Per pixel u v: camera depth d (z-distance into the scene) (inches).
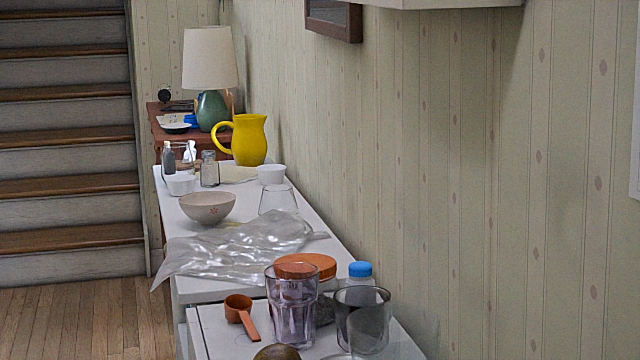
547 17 38.01
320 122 83.51
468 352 50.15
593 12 34.32
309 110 88.04
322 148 83.50
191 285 66.69
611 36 33.19
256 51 119.08
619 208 33.53
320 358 55.72
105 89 187.52
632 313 33.19
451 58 49.35
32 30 200.22
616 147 33.42
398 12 58.00
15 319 147.30
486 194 45.94
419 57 54.60
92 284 162.58
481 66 45.34
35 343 137.61
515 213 42.64
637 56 31.39
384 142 63.34
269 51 108.80
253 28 120.18
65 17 200.61
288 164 101.75
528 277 41.76
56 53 191.74
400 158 59.92
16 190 168.53
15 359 132.13
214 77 123.01
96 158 179.83
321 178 84.92
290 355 49.19
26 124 185.18
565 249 37.97
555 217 38.65
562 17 36.73
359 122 69.67
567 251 37.81
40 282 162.96
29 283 162.58
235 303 62.54
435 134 52.81
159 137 124.61
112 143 179.36
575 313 37.52
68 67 193.99
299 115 93.24
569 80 36.55
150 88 159.66
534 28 39.27
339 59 74.49
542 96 39.00
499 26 42.84
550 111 38.37
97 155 179.74
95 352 133.80
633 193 32.28
